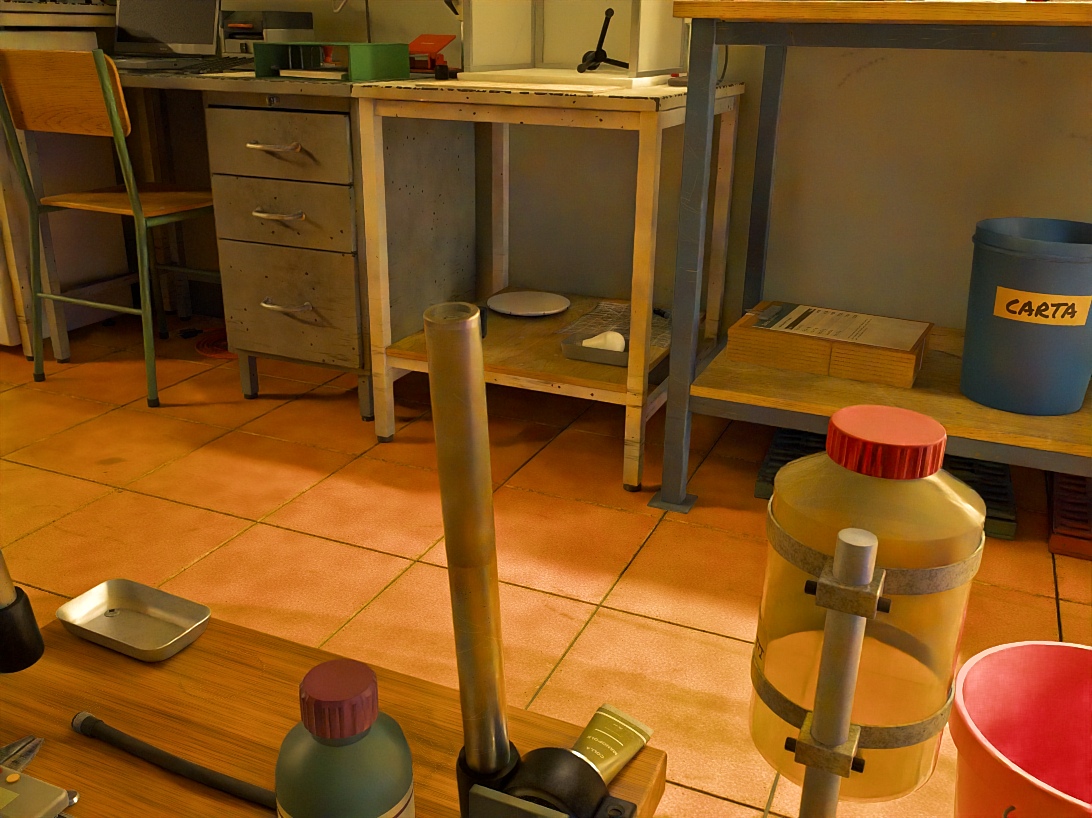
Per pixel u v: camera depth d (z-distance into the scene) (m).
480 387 0.393
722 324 2.437
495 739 0.475
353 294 2.156
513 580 1.644
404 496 1.932
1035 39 1.428
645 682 1.392
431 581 1.637
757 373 1.883
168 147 2.867
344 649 1.455
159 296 2.816
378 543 1.755
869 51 2.109
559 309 2.319
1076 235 1.760
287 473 2.023
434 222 2.386
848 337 1.878
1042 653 1.014
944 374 1.894
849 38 1.525
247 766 0.593
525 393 2.488
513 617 1.541
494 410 2.374
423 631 1.501
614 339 2.010
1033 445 1.609
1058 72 1.984
